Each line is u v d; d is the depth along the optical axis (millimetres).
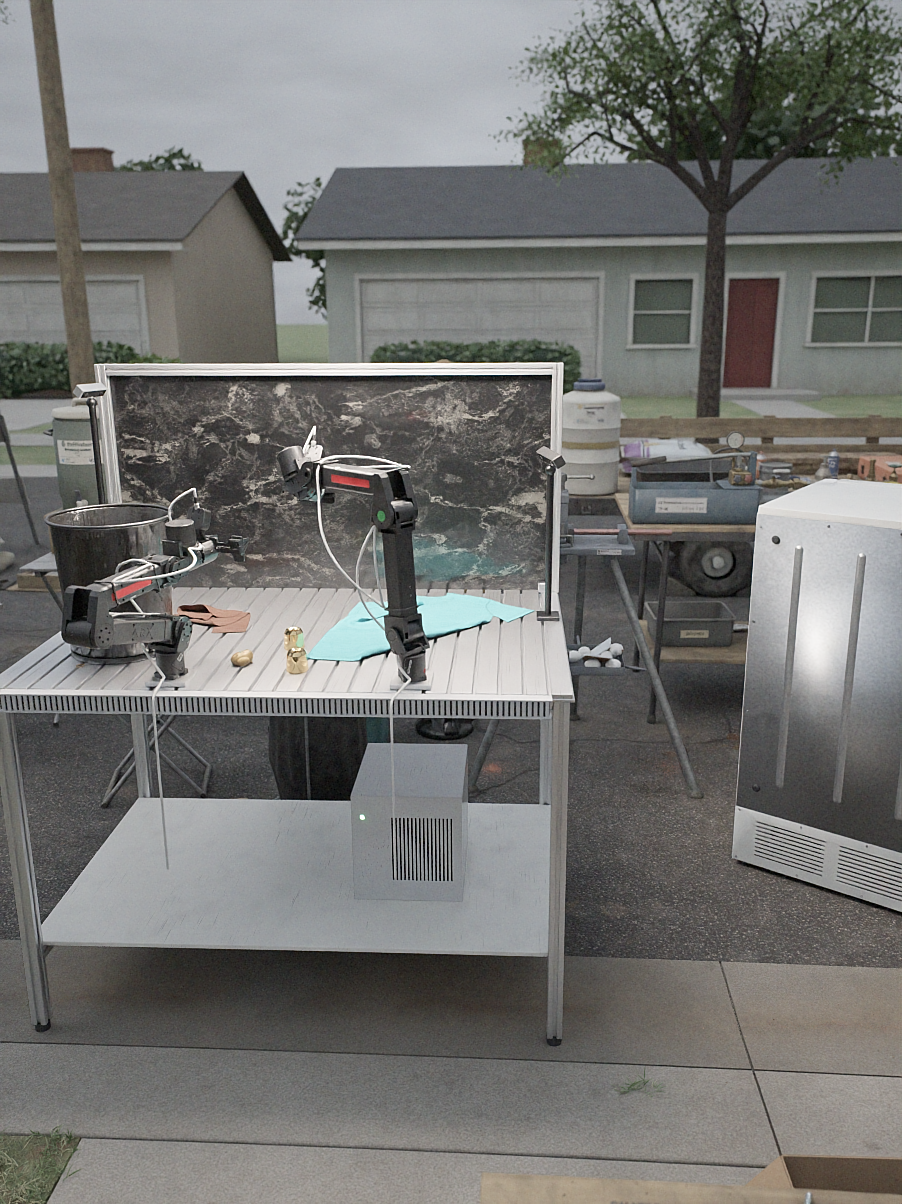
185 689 2268
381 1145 2177
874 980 2718
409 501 2218
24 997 2681
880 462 6430
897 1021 2569
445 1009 2616
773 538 2952
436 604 2891
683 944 2868
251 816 3117
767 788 3146
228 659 2458
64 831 3514
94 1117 2260
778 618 3003
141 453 2991
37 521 8624
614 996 2659
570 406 6030
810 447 7068
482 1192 1500
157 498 3025
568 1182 1516
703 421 7065
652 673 3702
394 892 2666
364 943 2493
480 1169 2114
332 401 2921
